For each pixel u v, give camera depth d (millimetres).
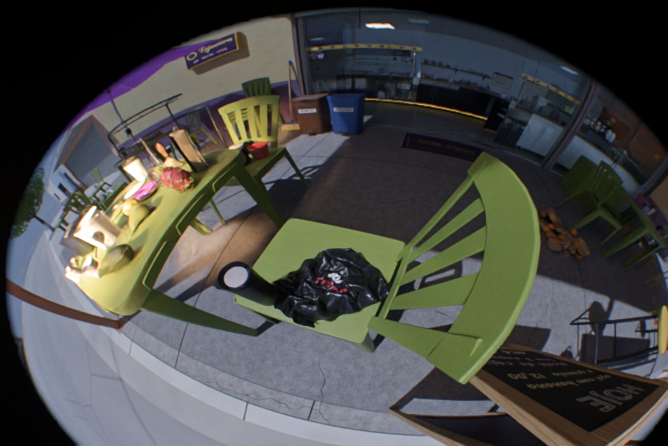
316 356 884
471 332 151
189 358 847
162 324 919
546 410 141
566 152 1451
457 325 176
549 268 1071
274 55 625
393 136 1749
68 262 1185
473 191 1346
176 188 363
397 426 730
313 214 1221
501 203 207
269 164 853
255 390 801
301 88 1279
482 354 121
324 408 775
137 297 294
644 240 780
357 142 1661
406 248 542
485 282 181
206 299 992
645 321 805
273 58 682
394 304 419
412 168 1447
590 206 1463
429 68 1629
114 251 250
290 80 1109
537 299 983
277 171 1448
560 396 186
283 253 607
